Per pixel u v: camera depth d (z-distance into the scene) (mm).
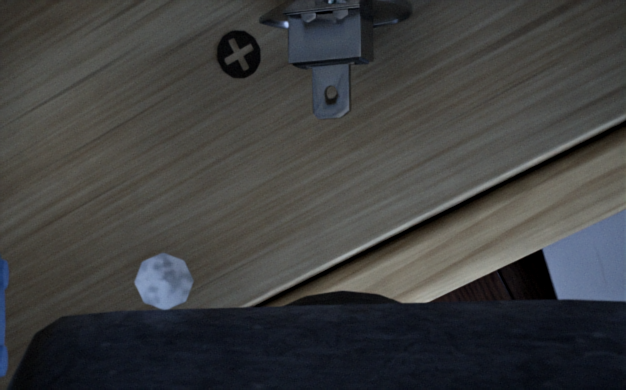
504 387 56
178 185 269
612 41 237
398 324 60
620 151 240
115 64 270
